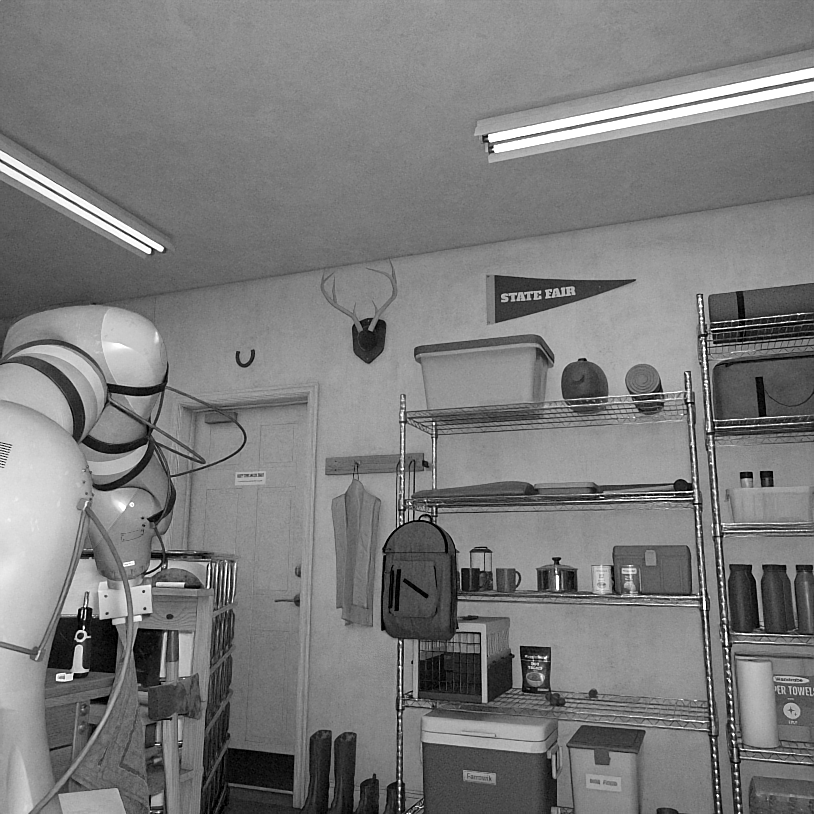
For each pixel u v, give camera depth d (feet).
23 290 14.708
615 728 9.900
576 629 10.668
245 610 13.149
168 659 6.470
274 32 7.513
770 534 9.882
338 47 7.725
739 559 10.067
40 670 2.406
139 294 14.880
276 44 7.687
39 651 2.336
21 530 2.305
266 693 12.682
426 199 10.926
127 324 3.659
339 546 11.987
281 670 12.663
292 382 13.291
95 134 9.328
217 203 11.099
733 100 8.118
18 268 13.607
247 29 7.473
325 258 13.060
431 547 9.587
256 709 12.692
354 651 11.849
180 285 14.382
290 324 13.555
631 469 10.827
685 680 10.017
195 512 13.958
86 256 13.053
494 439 11.688
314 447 12.795
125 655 1.986
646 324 11.164
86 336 3.566
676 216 11.320
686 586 9.449
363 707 11.610
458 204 11.067
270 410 13.790
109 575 4.552
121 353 3.609
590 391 9.890
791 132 9.142
